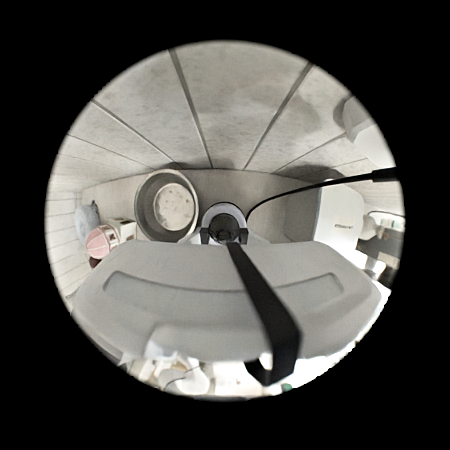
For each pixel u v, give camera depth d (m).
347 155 0.060
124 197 0.209
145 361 0.326
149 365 0.331
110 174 0.151
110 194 0.206
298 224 0.167
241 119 0.062
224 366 1.291
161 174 0.165
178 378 0.137
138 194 0.164
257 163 0.158
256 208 0.217
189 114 0.056
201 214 0.219
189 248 0.068
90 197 0.204
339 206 0.105
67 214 0.164
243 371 1.128
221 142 0.102
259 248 0.069
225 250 0.067
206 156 0.142
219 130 0.079
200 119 0.063
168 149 0.110
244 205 0.216
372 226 0.135
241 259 0.052
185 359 0.239
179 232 0.213
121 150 0.082
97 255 0.115
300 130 0.059
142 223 0.180
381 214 0.216
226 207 0.132
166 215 0.216
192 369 0.197
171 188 0.205
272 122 0.060
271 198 0.202
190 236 0.098
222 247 0.071
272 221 0.222
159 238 0.190
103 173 0.133
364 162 0.052
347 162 0.071
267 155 0.123
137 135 0.067
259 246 0.072
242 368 1.216
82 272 0.211
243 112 0.054
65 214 0.154
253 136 0.085
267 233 0.227
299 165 0.131
